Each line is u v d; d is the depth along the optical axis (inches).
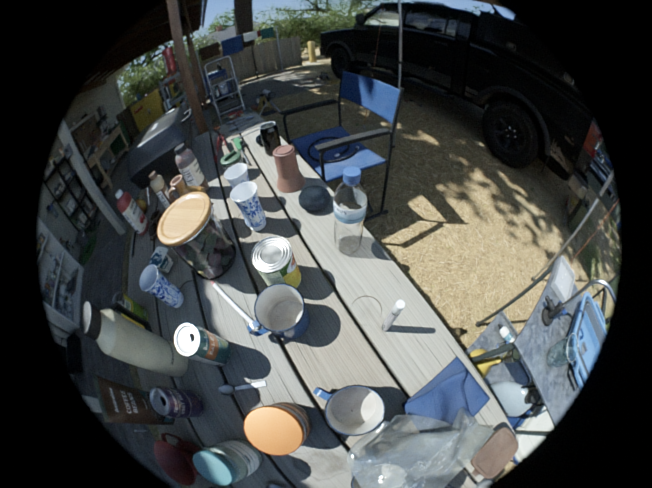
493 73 51.38
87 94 51.98
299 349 15.18
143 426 23.31
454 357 13.52
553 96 29.68
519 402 14.15
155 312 16.87
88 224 70.09
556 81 24.14
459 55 59.98
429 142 83.96
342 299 18.06
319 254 19.96
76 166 30.86
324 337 15.65
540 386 9.33
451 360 13.42
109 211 55.07
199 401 11.45
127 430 19.47
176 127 23.05
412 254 52.77
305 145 53.04
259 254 15.61
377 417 10.23
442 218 58.84
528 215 57.74
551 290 15.28
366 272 18.61
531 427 12.13
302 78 166.30
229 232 22.21
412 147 81.16
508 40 31.77
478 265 49.15
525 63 32.98
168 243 13.47
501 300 42.48
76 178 61.96
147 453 16.92
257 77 199.70
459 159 76.49
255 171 28.19
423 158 75.72
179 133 23.58
